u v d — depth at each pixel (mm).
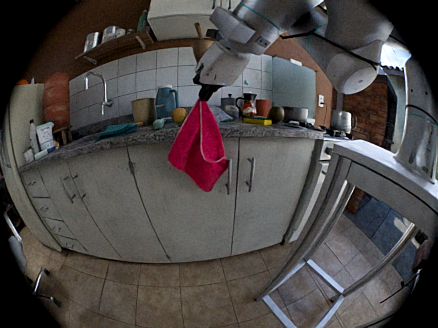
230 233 654
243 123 515
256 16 108
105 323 216
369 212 1015
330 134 563
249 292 599
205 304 529
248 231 679
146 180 441
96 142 313
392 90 456
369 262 497
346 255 666
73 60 376
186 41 635
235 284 657
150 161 417
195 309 493
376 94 593
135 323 316
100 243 527
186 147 375
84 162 346
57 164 298
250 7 98
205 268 766
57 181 323
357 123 948
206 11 362
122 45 463
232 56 202
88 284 403
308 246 246
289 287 586
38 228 289
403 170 79
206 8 351
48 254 355
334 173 185
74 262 489
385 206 1001
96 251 553
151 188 458
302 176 595
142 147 391
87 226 461
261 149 485
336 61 100
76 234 465
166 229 558
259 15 105
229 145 453
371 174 121
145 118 665
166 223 543
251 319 433
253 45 162
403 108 944
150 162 418
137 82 686
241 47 168
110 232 506
